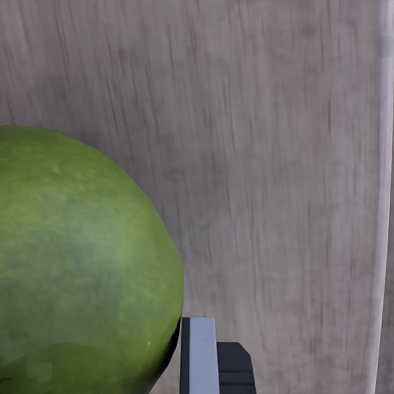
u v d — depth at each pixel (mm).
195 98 144
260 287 167
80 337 100
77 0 138
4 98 154
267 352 178
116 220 110
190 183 155
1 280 96
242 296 170
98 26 140
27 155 112
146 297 110
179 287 121
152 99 146
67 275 100
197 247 164
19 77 150
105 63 144
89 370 102
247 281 167
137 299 108
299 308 168
